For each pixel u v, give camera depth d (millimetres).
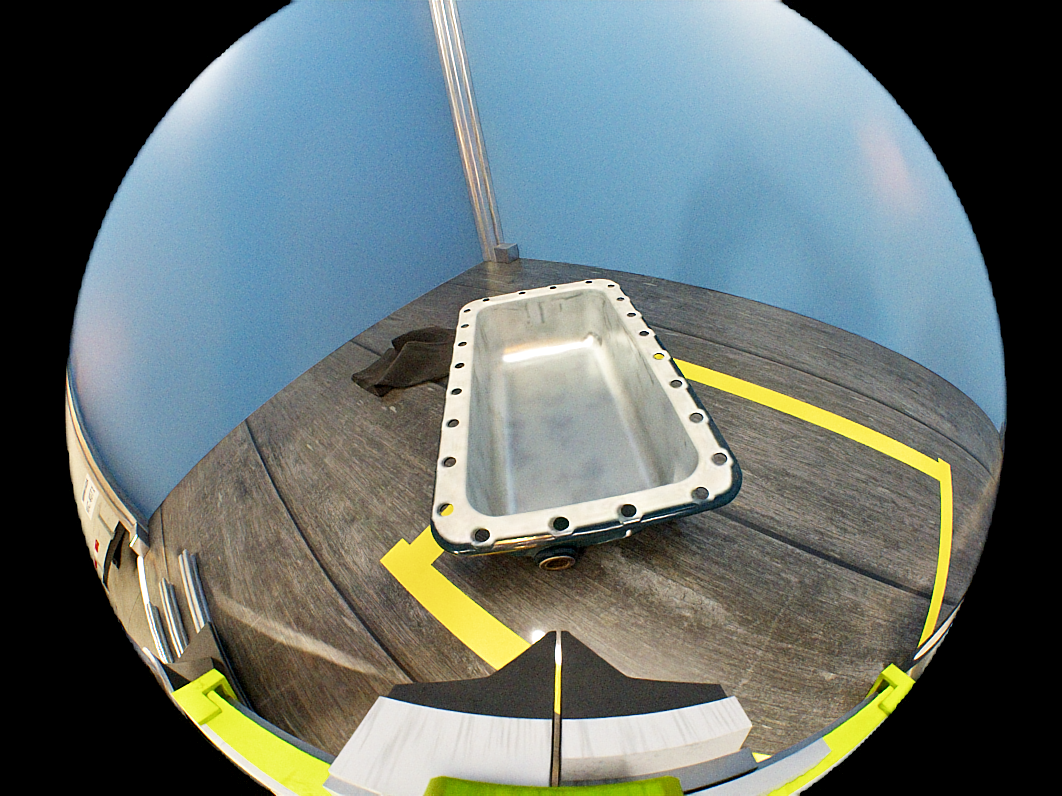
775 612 184
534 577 243
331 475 347
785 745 102
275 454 387
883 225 269
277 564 265
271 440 410
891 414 277
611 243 600
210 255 334
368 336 586
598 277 616
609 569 238
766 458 282
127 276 209
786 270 425
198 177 256
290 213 415
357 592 244
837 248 347
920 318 288
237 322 410
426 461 345
